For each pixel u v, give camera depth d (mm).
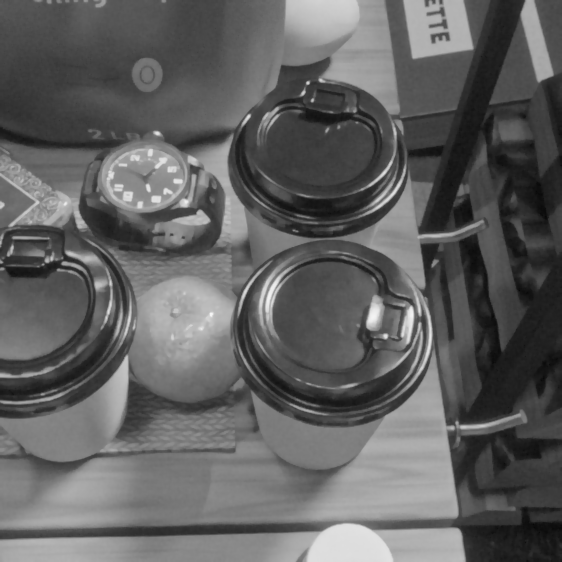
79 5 416
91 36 431
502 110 952
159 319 399
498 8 770
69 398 334
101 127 491
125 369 383
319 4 507
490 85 852
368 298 354
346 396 332
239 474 419
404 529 426
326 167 387
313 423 339
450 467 425
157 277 468
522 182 905
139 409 430
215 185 444
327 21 511
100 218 468
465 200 1086
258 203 385
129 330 346
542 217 884
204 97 480
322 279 358
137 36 436
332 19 512
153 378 398
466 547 1197
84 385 333
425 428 434
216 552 400
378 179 380
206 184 440
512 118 948
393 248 488
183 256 476
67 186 502
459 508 1063
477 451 914
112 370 342
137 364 400
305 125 399
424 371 350
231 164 397
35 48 441
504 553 1194
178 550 400
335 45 527
